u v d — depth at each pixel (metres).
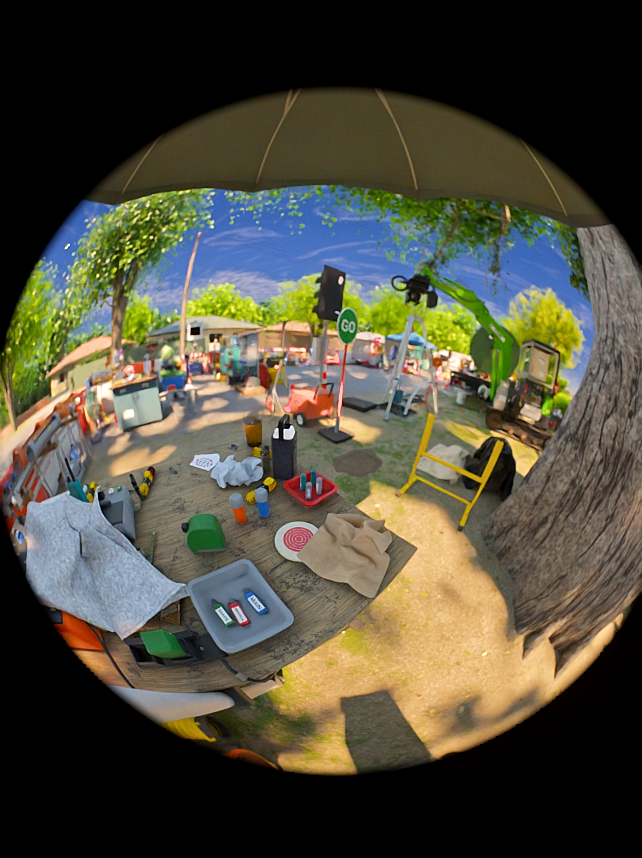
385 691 0.288
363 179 0.436
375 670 0.431
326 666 0.457
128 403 1.881
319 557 0.340
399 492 1.710
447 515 1.484
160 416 2.381
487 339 6.352
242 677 0.086
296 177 0.417
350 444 2.520
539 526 0.754
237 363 4.519
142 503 0.343
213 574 0.248
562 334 6.680
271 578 0.290
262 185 0.433
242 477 0.509
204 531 0.280
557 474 0.715
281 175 0.383
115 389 1.631
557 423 4.628
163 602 0.147
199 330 5.508
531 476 0.963
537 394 2.928
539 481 0.848
